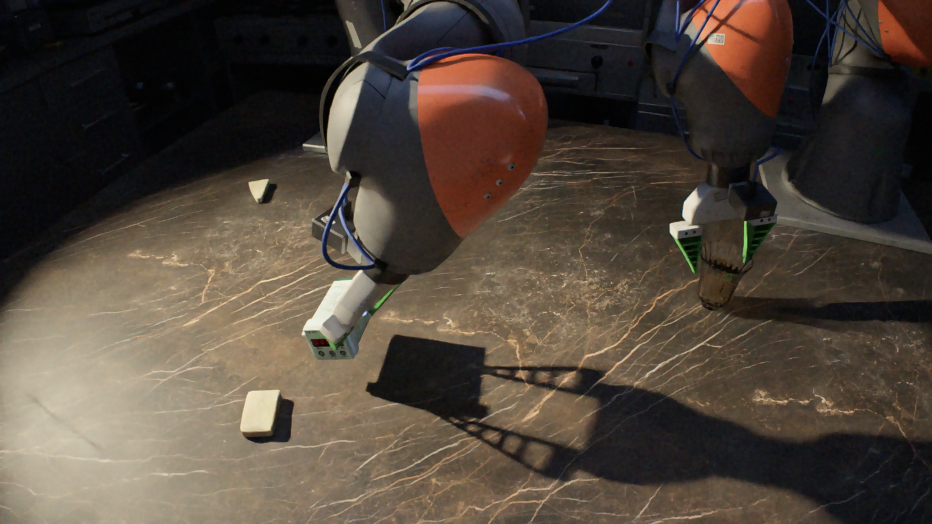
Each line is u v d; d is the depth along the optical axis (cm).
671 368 67.5
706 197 67.0
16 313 77.4
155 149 280.3
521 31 54.3
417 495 54.8
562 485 55.3
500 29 51.7
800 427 59.1
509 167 39.5
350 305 53.9
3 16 166.8
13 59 167.4
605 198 100.5
